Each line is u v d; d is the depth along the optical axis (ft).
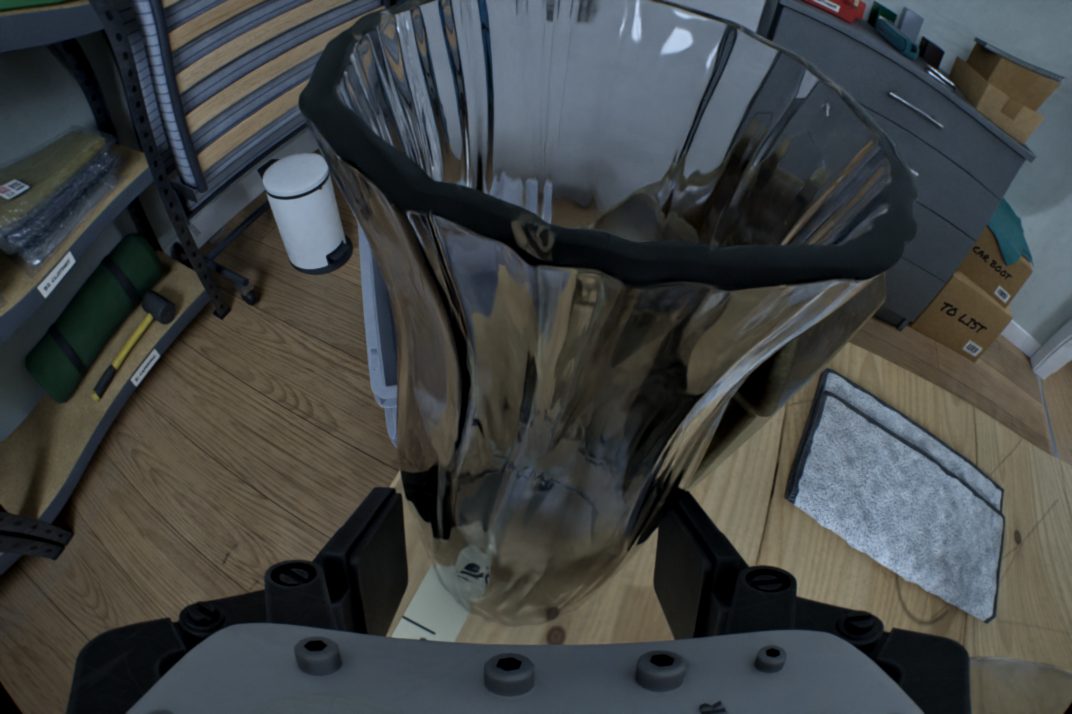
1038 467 0.837
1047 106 2.850
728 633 0.227
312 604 0.241
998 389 4.287
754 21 3.065
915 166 3.265
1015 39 2.661
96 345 2.731
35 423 2.406
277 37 2.901
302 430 3.267
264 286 3.988
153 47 1.942
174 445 3.018
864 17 3.418
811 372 0.478
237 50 2.571
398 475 0.730
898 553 0.684
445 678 0.165
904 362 4.311
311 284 4.057
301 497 2.984
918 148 3.138
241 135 3.026
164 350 3.174
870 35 2.820
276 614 0.224
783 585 0.278
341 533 0.317
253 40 2.654
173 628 0.204
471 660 0.181
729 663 0.173
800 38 3.024
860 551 0.716
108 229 2.991
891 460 0.799
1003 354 4.674
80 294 2.598
